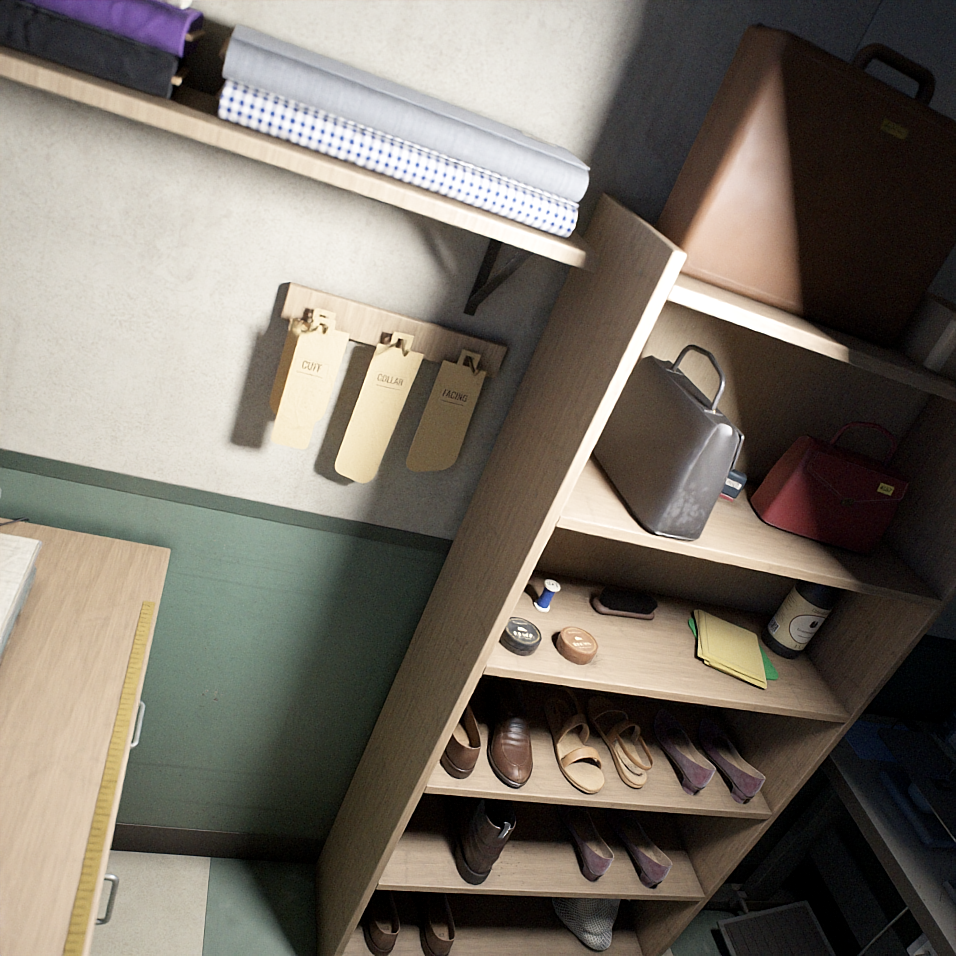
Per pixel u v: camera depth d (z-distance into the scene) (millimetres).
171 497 1409
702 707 1971
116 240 1172
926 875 1660
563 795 1572
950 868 1706
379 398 1347
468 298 1319
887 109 1052
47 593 1248
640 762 1701
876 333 1248
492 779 1541
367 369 1355
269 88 939
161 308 1237
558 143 1218
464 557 1482
